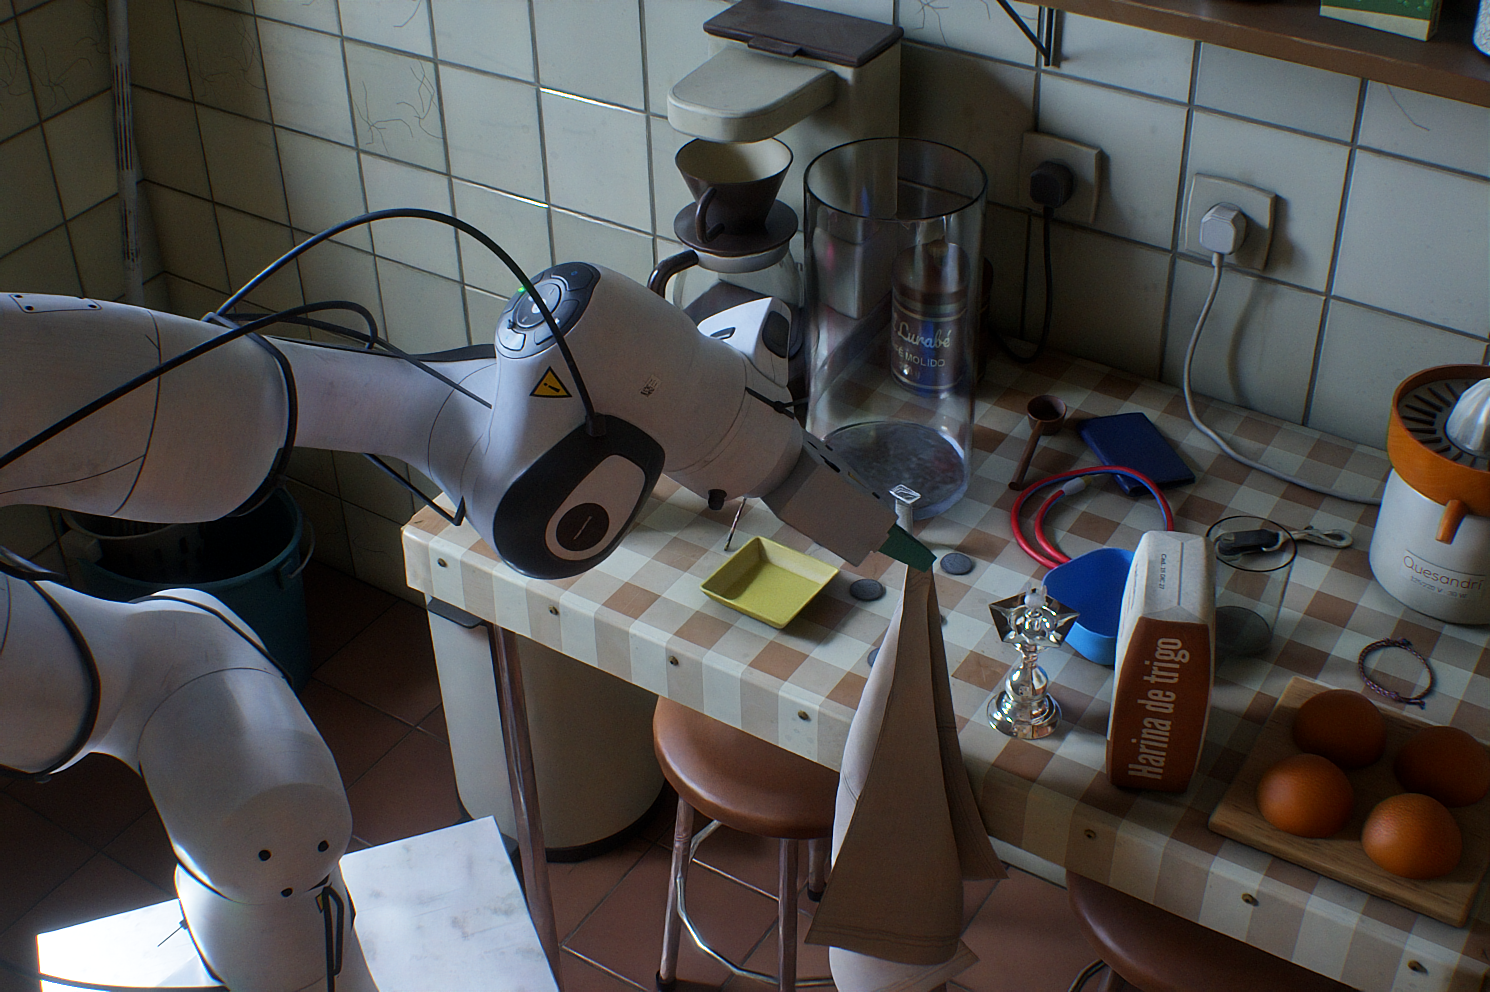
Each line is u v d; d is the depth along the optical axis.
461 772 2.300
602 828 2.293
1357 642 1.472
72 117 2.409
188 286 2.624
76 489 0.898
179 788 1.078
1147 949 1.593
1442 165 1.517
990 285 1.725
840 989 1.538
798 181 1.752
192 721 1.100
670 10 1.885
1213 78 1.593
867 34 1.682
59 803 2.397
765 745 1.807
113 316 0.907
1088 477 1.647
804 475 1.136
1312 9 1.365
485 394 1.102
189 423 0.909
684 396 1.063
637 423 1.058
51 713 1.015
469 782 2.289
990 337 1.858
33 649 1.003
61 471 0.886
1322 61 1.318
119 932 1.455
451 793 2.406
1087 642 1.434
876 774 1.311
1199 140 1.633
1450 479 1.398
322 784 1.083
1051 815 1.348
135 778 2.434
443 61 2.107
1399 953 1.228
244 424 0.930
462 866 1.510
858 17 1.717
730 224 1.679
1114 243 1.738
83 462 0.887
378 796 2.403
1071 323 1.814
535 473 1.039
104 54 2.421
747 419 1.095
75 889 2.274
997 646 1.481
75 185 2.450
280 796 1.062
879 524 1.178
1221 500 1.630
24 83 2.323
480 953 1.435
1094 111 1.676
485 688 2.150
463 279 2.284
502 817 2.281
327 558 2.788
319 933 1.222
